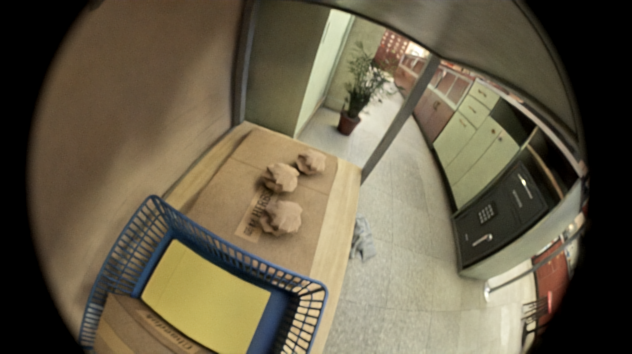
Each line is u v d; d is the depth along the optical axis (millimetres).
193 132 517
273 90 651
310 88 702
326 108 1416
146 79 239
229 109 678
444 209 998
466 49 130
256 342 262
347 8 287
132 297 193
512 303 481
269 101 693
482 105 804
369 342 415
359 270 609
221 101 595
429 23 136
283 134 796
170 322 203
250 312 286
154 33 181
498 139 602
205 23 297
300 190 528
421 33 212
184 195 447
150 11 128
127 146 263
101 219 208
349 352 384
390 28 310
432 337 418
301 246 416
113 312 98
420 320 482
